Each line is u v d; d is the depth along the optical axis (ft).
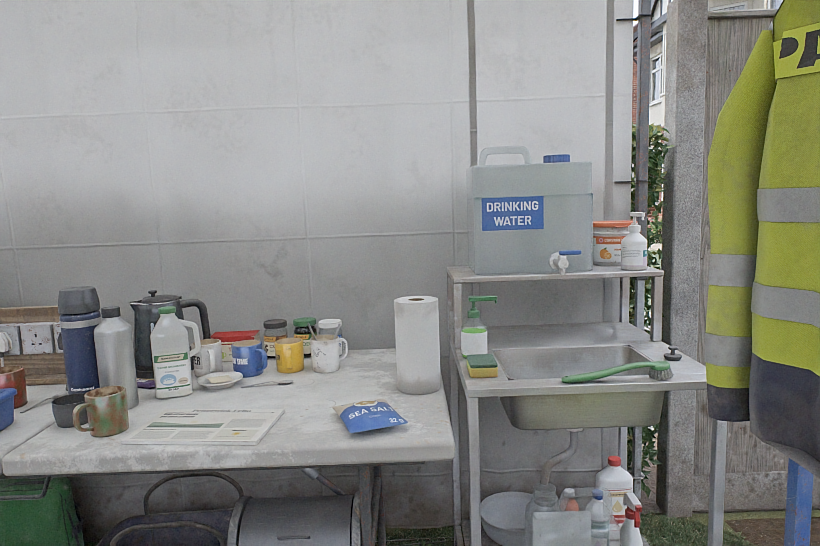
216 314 6.497
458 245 6.518
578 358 5.356
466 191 6.415
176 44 6.101
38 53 6.110
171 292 6.497
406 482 6.791
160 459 3.884
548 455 6.745
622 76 6.158
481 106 6.223
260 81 6.140
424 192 6.405
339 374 5.439
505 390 4.289
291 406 4.637
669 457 7.179
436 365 4.844
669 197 6.878
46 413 4.680
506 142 6.300
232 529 4.560
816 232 2.683
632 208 6.782
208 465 3.891
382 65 6.183
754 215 3.093
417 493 6.794
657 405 4.527
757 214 2.967
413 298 4.938
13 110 6.234
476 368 4.529
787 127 2.723
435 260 6.528
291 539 4.541
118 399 4.172
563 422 4.543
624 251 5.424
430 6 6.128
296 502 4.786
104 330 4.558
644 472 7.534
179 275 6.498
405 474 6.782
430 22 6.136
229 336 5.980
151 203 6.366
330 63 6.185
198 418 4.374
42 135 6.260
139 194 6.332
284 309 6.518
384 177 6.343
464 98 6.216
